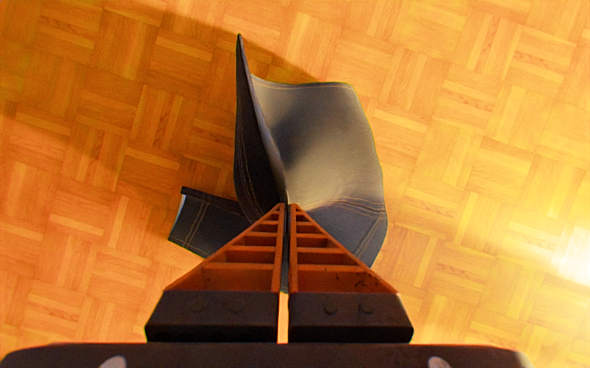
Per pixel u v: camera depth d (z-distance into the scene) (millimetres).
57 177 257
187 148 255
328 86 222
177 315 73
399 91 253
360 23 248
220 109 253
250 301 79
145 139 255
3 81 250
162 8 246
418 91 253
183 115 253
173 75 251
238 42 148
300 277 96
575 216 262
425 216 261
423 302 268
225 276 95
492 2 248
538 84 253
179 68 250
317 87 220
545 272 266
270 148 146
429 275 266
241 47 148
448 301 268
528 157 258
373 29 249
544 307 269
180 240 259
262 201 154
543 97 254
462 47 251
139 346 62
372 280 94
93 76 250
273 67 251
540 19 249
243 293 82
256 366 60
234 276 95
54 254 262
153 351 61
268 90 205
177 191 258
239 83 159
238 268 93
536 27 250
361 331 75
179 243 259
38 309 266
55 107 252
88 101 252
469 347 67
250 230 118
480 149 257
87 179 257
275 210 140
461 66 252
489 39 250
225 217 255
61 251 262
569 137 257
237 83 165
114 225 260
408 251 264
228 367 59
